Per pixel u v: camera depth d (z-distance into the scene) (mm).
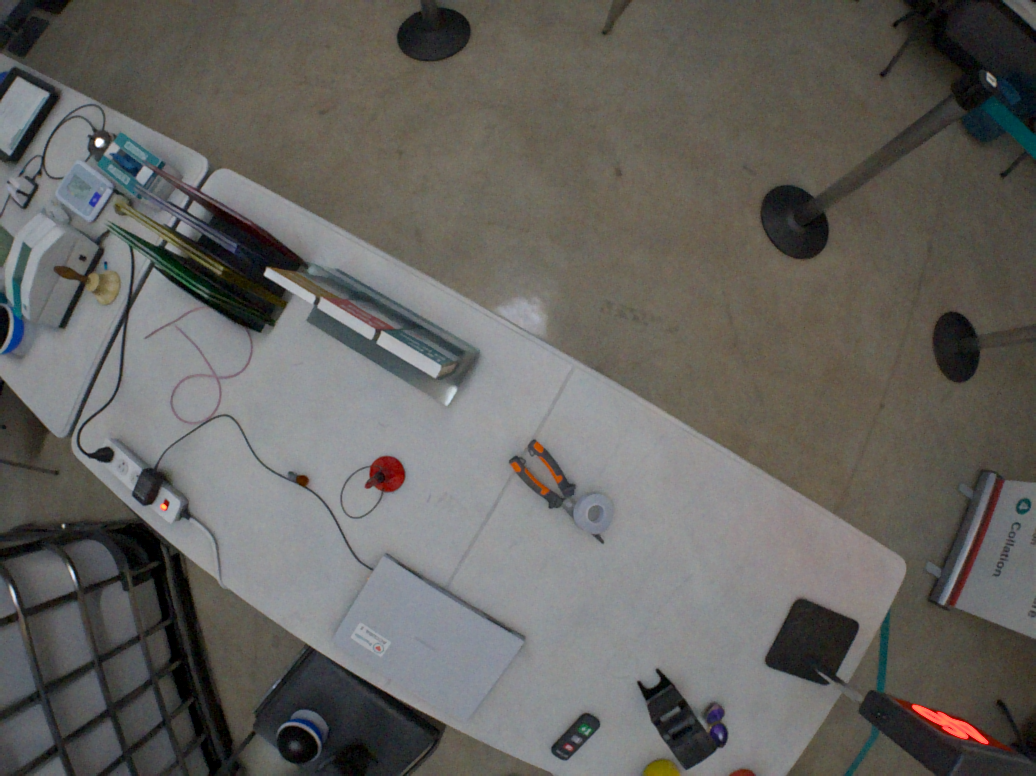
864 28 1777
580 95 1714
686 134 1700
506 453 858
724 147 1696
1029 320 1640
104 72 1755
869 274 1652
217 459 855
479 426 862
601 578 836
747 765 794
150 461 853
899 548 1550
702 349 1622
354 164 1686
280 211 901
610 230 1661
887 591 828
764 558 838
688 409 1603
